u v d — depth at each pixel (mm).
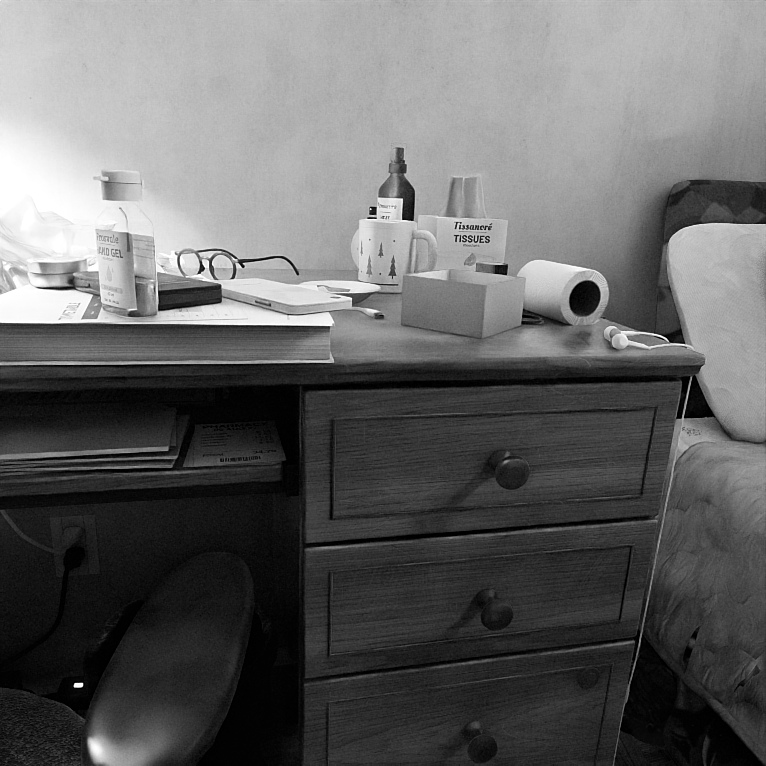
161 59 1045
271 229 1160
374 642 605
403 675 624
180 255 919
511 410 566
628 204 1302
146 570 1116
